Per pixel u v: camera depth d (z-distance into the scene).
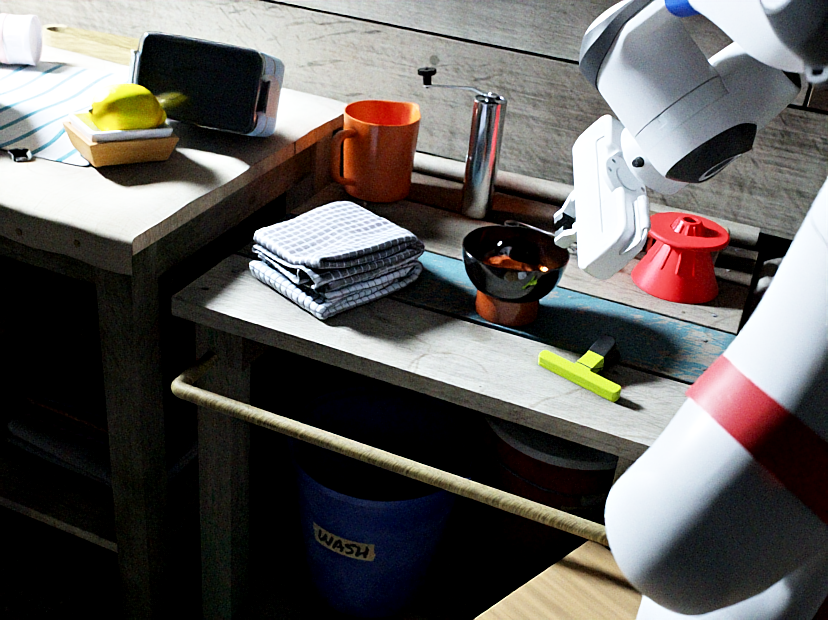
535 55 1.511
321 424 1.531
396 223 1.435
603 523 1.544
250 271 1.267
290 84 1.690
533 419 1.065
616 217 1.035
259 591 1.517
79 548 1.843
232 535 1.388
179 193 1.260
